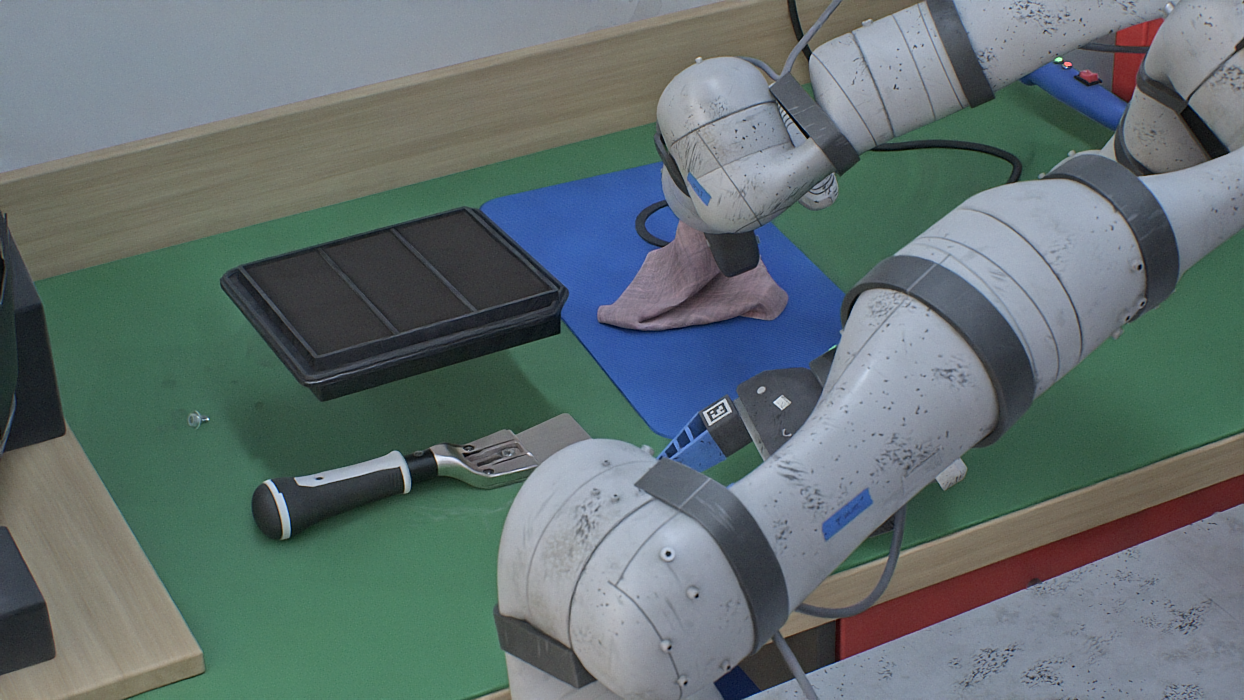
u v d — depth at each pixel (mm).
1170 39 1165
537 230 1919
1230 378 1705
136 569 1521
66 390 1742
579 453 1042
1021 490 1595
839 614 1110
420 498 1610
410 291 1577
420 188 1996
